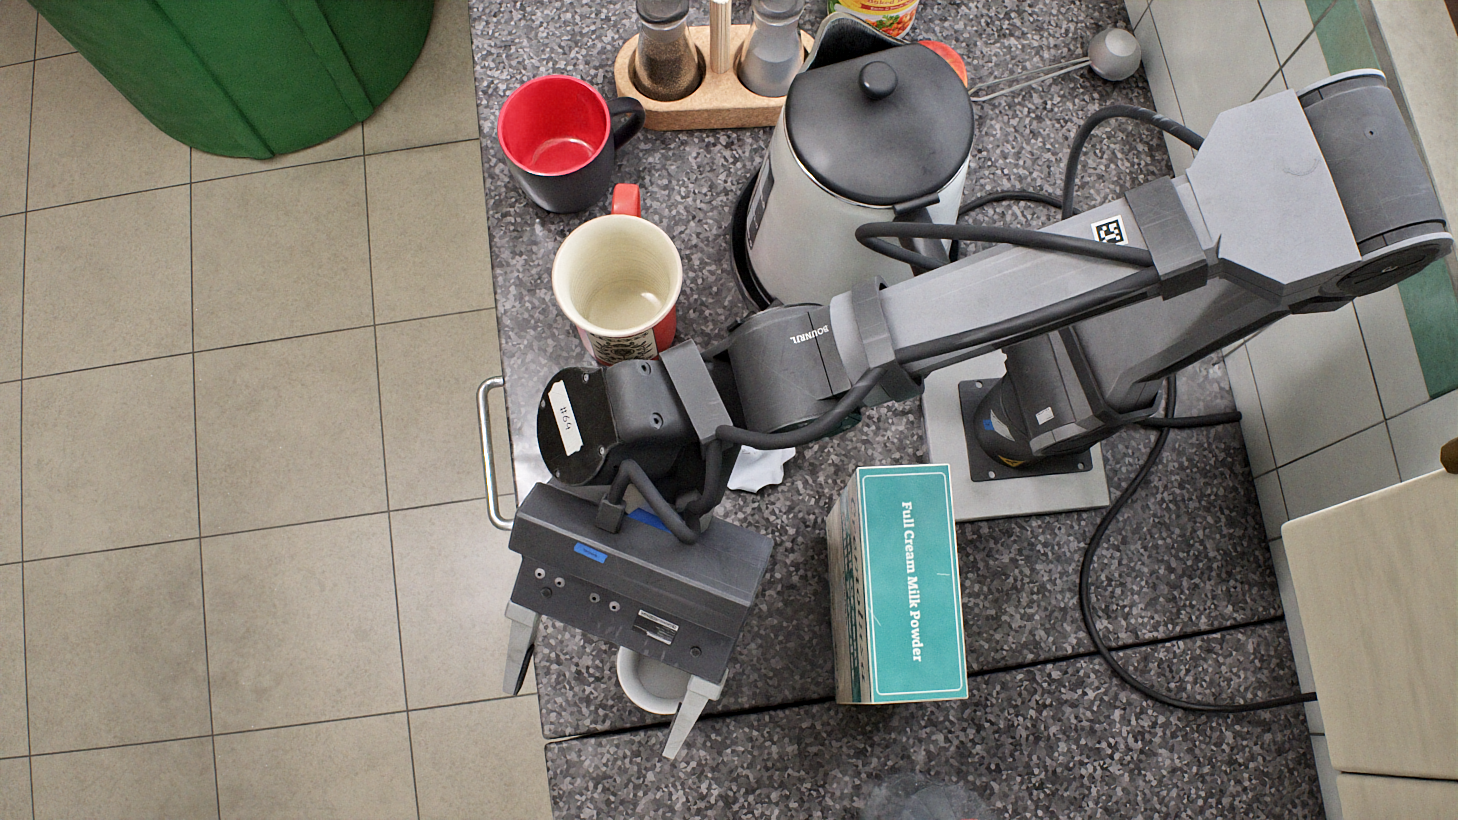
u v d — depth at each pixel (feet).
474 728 5.363
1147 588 2.765
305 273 5.883
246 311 5.827
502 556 5.560
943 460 2.799
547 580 2.050
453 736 5.351
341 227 5.948
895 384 1.695
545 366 2.862
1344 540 0.710
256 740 5.318
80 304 5.816
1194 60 2.809
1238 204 1.509
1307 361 2.503
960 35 3.117
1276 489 2.722
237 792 5.257
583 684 2.681
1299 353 2.532
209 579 5.495
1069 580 2.765
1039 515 2.802
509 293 2.906
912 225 1.753
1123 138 3.054
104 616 5.435
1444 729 0.620
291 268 5.888
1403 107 2.036
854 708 2.682
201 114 5.483
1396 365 2.168
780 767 2.646
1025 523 2.796
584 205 2.917
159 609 5.452
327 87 5.611
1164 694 2.704
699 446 1.908
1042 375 2.358
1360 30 2.096
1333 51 2.199
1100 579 2.767
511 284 2.912
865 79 2.189
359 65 5.659
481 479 5.648
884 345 1.654
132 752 5.284
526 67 3.061
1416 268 1.561
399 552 5.552
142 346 5.769
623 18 3.104
